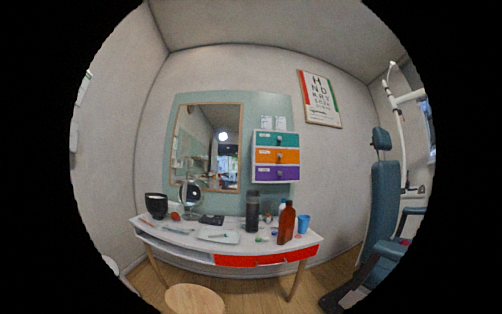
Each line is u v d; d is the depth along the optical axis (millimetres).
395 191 281
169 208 614
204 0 362
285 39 966
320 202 887
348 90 1128
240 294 473
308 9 447
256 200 586
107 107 352
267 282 646
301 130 959
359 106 1112
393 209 250
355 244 827
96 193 227
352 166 967
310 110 982
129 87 561
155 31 487
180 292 181
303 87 1016
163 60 933
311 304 221
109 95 336
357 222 886
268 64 1042
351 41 620
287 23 721
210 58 1004
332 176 930
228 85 964
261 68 1024
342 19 374
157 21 377
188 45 970
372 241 225
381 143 377
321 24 593
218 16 633
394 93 648
